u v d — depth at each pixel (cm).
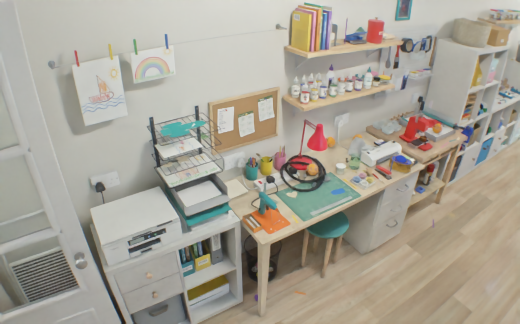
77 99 153.5
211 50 179.3
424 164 261.0
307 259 264.1
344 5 211.4
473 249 265.7
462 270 247.7
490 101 318.7
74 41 140.9
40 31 130.9
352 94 223.4
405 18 245.4
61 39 137.4
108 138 171.1
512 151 403.8
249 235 246.0
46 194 114.8
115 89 154.3
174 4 157.3
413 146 250.7
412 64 274.6
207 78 185.9
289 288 241.1
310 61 218.5
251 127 216.6
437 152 249.8
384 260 261.0
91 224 185.4
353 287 240.3
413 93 299.2
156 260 171.8
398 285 239.9
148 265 170.5
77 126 159.3
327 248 230.9
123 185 188.2
